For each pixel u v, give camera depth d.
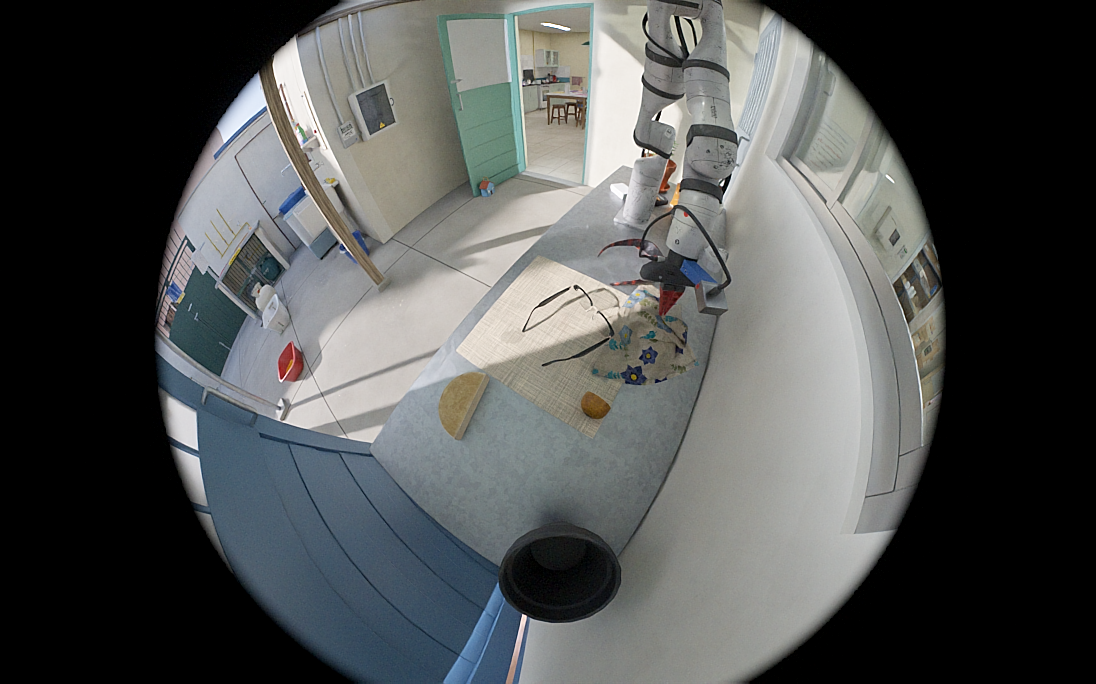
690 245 0.314
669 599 0.133
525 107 4.436
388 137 1.298
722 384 0.364
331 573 0.143
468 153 1.761
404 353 1.407
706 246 0.312
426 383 0.457
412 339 1.454
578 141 3.139
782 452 0.146
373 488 0.514
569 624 0.215
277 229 1.790
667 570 0.181
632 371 0.462
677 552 0.195
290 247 2.200
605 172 2.055
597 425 0.416
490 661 0.139
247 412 0.211
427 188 2.064
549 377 0.460
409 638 0.118
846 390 0.089
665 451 0.387
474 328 0.513
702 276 0.294
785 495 0.109
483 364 0.474
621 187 0.752
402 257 1.845
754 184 0.483
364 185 1.415
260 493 0.126
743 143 0.676
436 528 0.588
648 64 0.204
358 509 0.383
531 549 0.263
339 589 0.123
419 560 0.382
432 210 2.183
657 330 0.461
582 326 0.511
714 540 0.157
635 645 0.093
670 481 0.350
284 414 1.117
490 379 0.461
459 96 1.193
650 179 0.519
